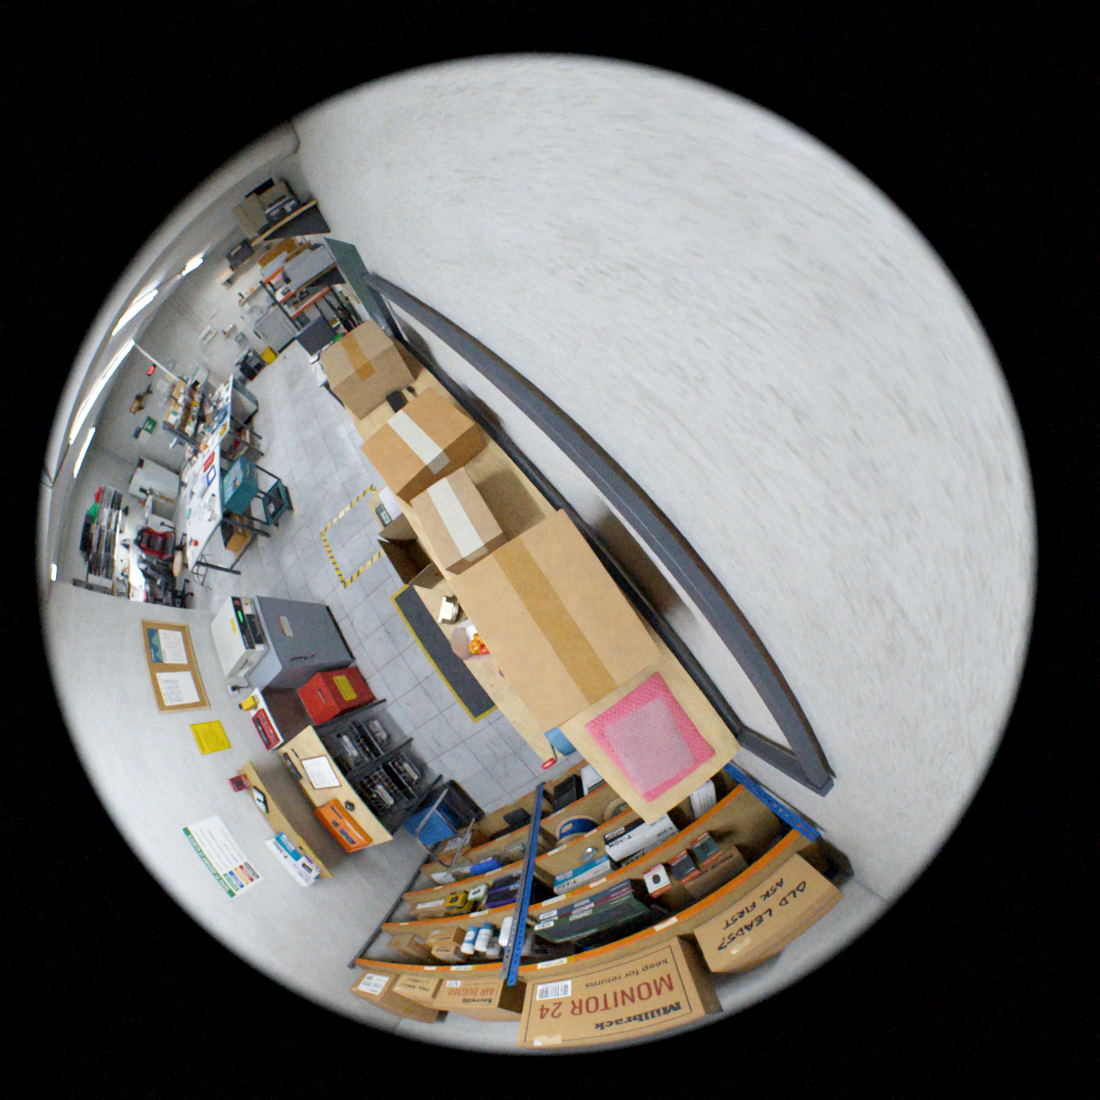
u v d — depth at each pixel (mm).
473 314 397
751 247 72
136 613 652
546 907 670
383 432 653
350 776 1439
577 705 396
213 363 2724
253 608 1503
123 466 1735
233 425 3019
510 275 250
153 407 1959
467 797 1985
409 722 2161
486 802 1967
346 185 213
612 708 584
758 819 683
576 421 406
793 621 243
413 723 2157
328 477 2737
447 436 631
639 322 186
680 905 598
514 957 392
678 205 77
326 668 1976
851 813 197
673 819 1035
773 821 664
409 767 1828
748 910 263
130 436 1685
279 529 2673
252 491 2089
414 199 201
